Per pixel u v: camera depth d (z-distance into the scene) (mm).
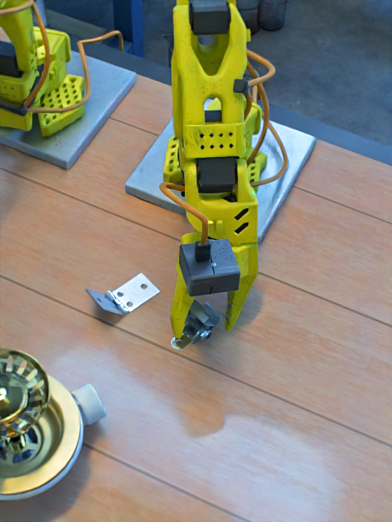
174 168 968
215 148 785
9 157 1017
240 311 869
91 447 819
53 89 1031
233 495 794
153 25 2453
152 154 1000
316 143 1035
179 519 781
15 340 882
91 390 796
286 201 986
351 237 959
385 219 974
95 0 2512
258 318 900
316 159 1021
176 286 855
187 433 828
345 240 957
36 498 790
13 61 903
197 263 750
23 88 923
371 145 1039
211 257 756
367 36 2442
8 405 709
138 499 791
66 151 1002
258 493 796
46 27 1149
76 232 958
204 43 2413
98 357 872
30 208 975
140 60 1115
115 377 860
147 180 979
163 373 863
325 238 958
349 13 2496
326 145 1034
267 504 790
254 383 859
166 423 834
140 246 948
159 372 864
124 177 1002
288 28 2454
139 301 908
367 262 941
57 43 1001
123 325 893
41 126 1001
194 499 792
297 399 849
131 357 873
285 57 2387
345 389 856
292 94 2307
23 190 990
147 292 914
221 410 842
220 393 852
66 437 754
